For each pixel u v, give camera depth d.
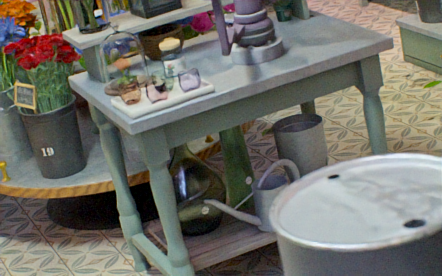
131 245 4.068
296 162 3.933
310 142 3.910
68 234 4.536
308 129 3.893
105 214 4.551
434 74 5.445
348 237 2.428
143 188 4.658
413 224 2.425
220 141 3.971
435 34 5.323
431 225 2.401
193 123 3.485
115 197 4.636
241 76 3.533
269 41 3.625
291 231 2.510
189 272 3.585
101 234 4.475
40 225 4.676
